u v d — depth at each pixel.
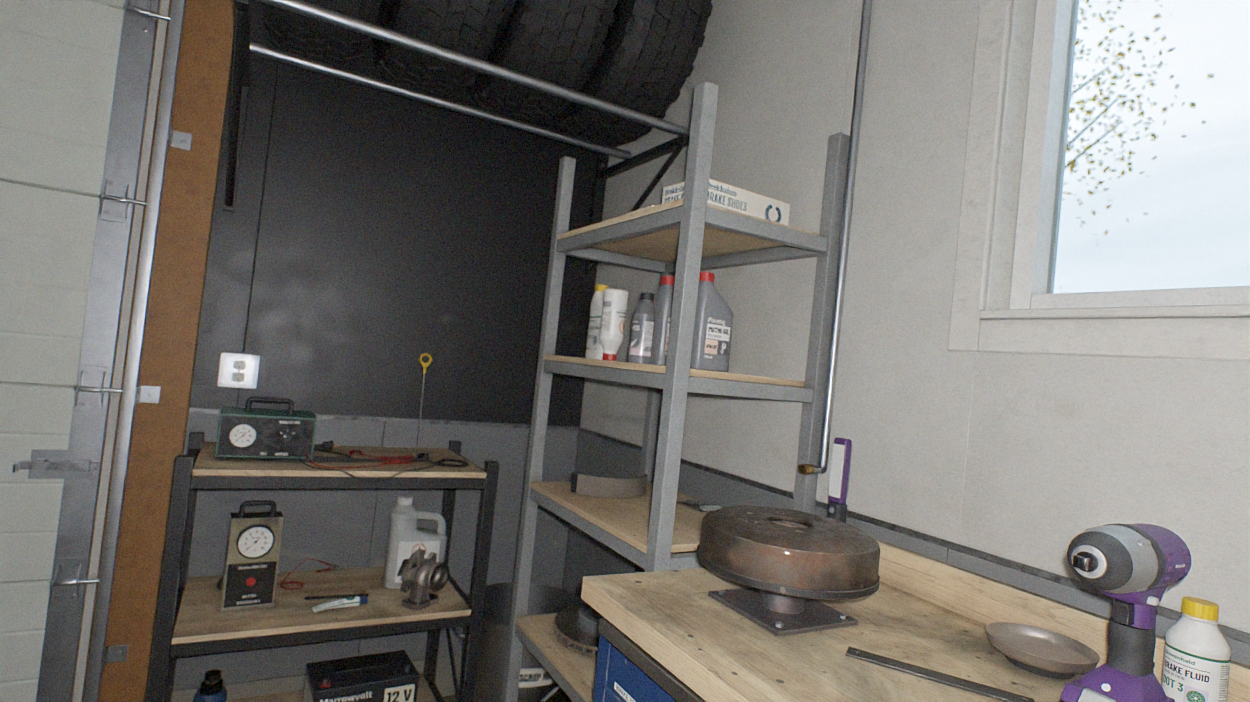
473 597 2.012
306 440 1.878
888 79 1.507
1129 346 1.028
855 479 1.470
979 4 1.315
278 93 2.118
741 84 1.985
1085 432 1.081
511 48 1.840
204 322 2.037
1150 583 0.752
